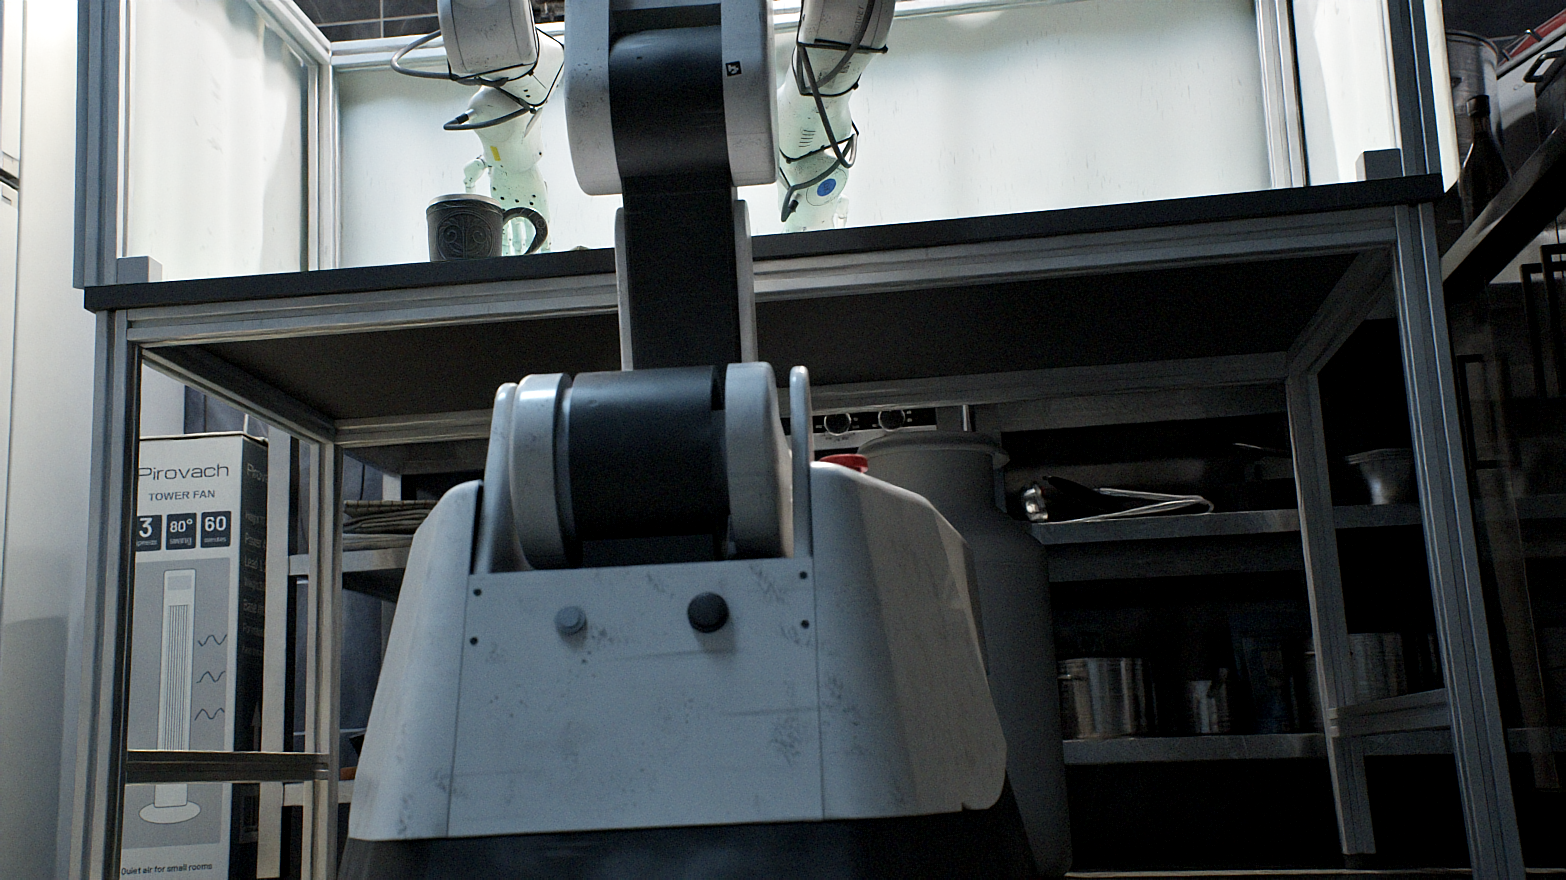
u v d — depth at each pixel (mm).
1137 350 2504
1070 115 2721
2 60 3001
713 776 1136
